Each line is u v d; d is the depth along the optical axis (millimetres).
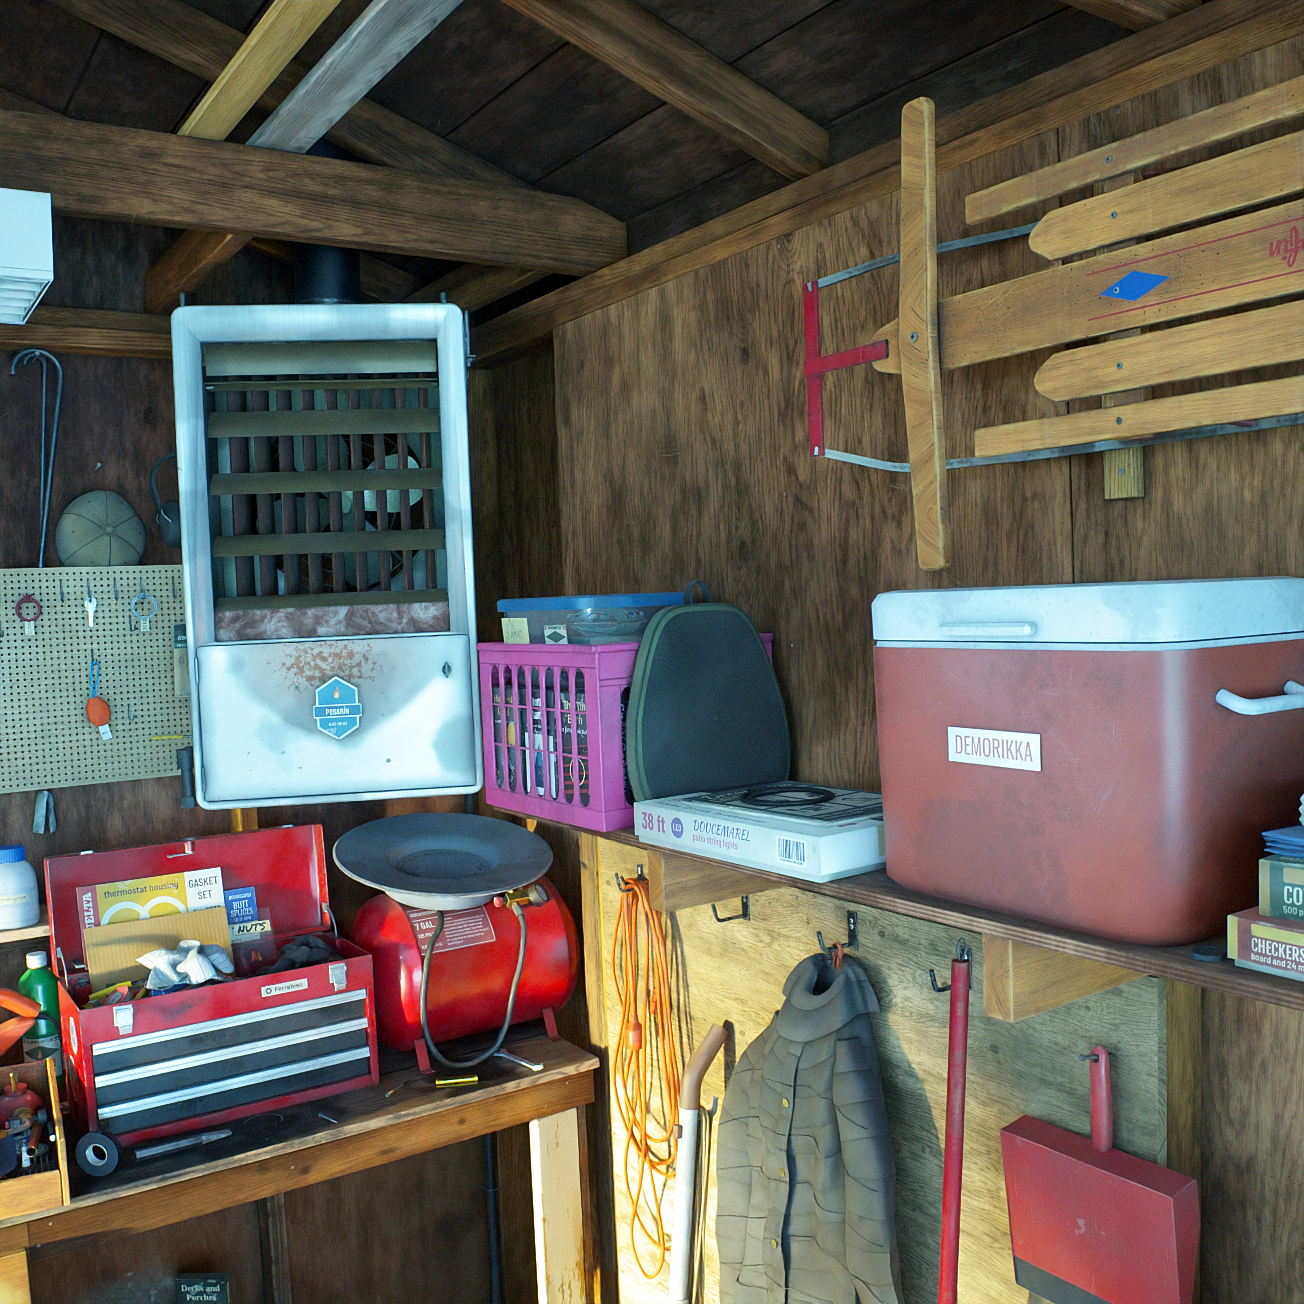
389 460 2564
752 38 1757
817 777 1907
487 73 1994
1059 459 1505
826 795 1628
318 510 2438
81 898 2298
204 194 1958
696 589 2135
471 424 2877
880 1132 1691
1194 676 1089
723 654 1867
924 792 1327
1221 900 1125
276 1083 2250
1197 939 1120
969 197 1369
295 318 2193
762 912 2021
